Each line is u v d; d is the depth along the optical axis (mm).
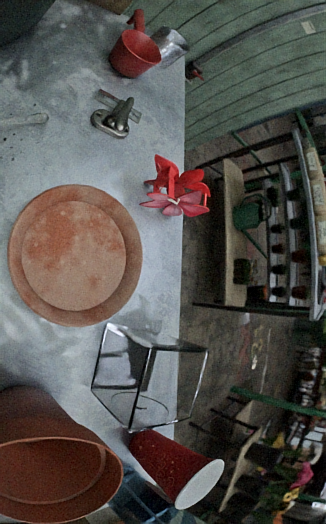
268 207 1721
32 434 65
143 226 234
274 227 1696
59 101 158
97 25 170
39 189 155
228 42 555
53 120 157
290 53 532
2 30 63
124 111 164
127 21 197
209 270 1736
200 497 132
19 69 117
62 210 165
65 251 167
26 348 141
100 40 179
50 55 137
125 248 210
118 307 186
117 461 93
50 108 153
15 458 87
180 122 288
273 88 802
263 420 2923
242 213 1391
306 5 225
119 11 183
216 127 1246
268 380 2860
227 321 1918
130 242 207
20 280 131
